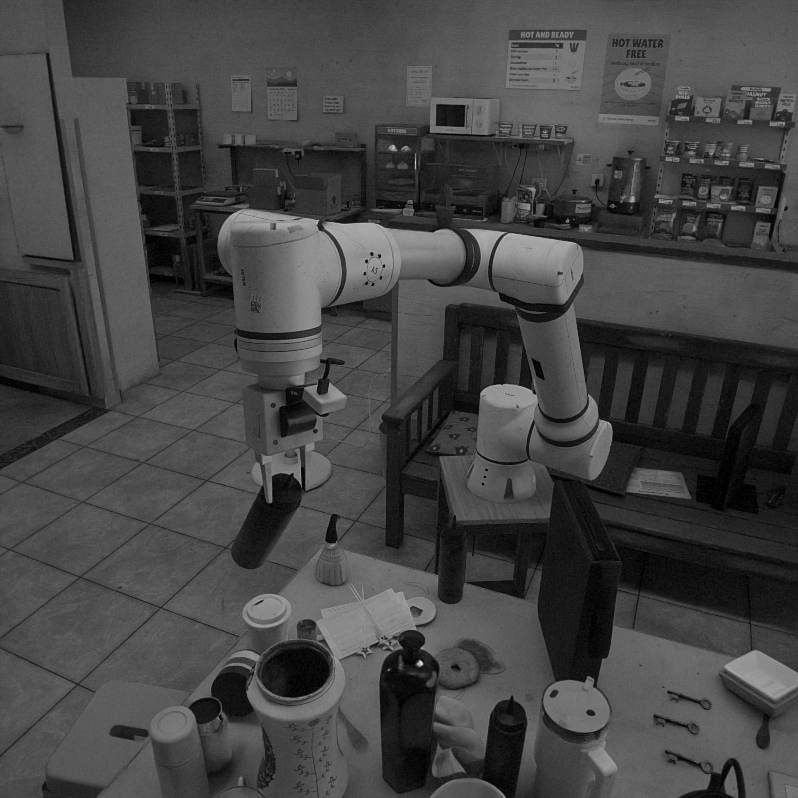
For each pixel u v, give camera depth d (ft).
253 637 4.068
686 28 14.539
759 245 14.748
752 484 8.530
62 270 12.100
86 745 4.656
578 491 4.035
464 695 3.974
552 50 15.766
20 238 11.940
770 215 14.969
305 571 4.992
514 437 5.863
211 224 21.522
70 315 12.085
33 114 10.826
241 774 3.470
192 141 20.343
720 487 7.849
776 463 9.033
